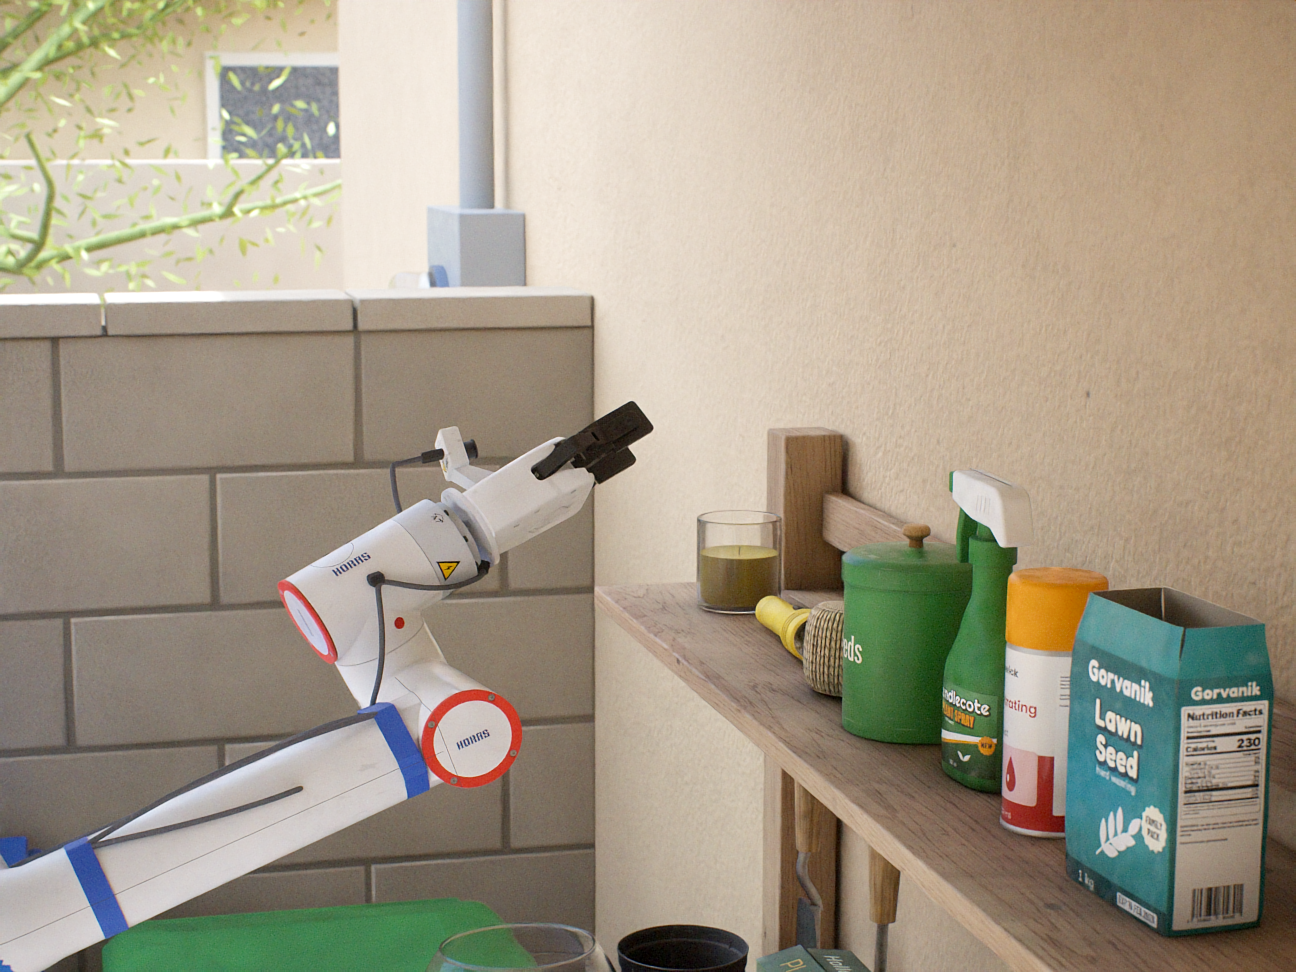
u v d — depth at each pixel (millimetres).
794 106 2476
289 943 2787
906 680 1768
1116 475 1767
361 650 1882
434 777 1814
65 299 3277
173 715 3369
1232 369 1587
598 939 3563
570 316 3401
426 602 1904
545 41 3657
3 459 3253
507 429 3413
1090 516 1814
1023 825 1554
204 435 3312
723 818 2860
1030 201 1899
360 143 5778
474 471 1947
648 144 3071
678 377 2976
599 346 3391
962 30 2022
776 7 2521
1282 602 1536
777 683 1969
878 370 2261
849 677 1802
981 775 1647
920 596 1755
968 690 1649
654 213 3057
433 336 3365
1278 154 1517
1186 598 1431
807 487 2347
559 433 3433
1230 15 1570
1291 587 1524
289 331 3311
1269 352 1539
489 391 3397
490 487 1909
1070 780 1456
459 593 3440
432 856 3499
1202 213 1619
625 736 3337
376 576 1864
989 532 1644
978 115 1995
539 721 3503
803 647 1936
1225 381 1598
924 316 2137
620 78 3202
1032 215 1896
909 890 2239
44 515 3279
